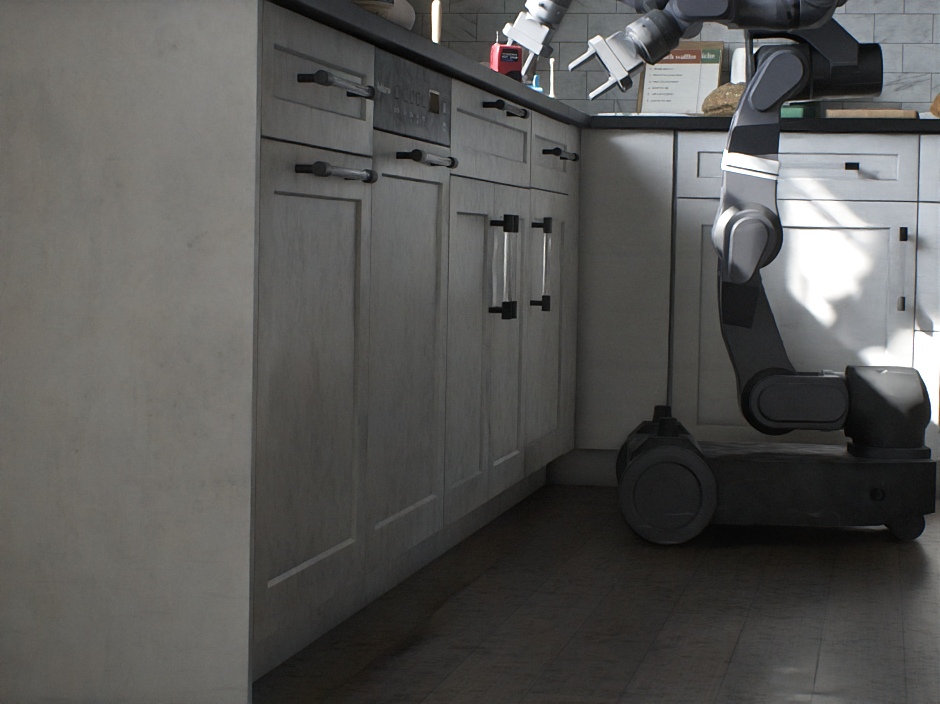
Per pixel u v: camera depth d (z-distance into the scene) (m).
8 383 2.750
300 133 2.878
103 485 2.734
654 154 5.502
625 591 3.912
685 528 4.509
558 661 3.236
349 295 3.202
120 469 2.729
